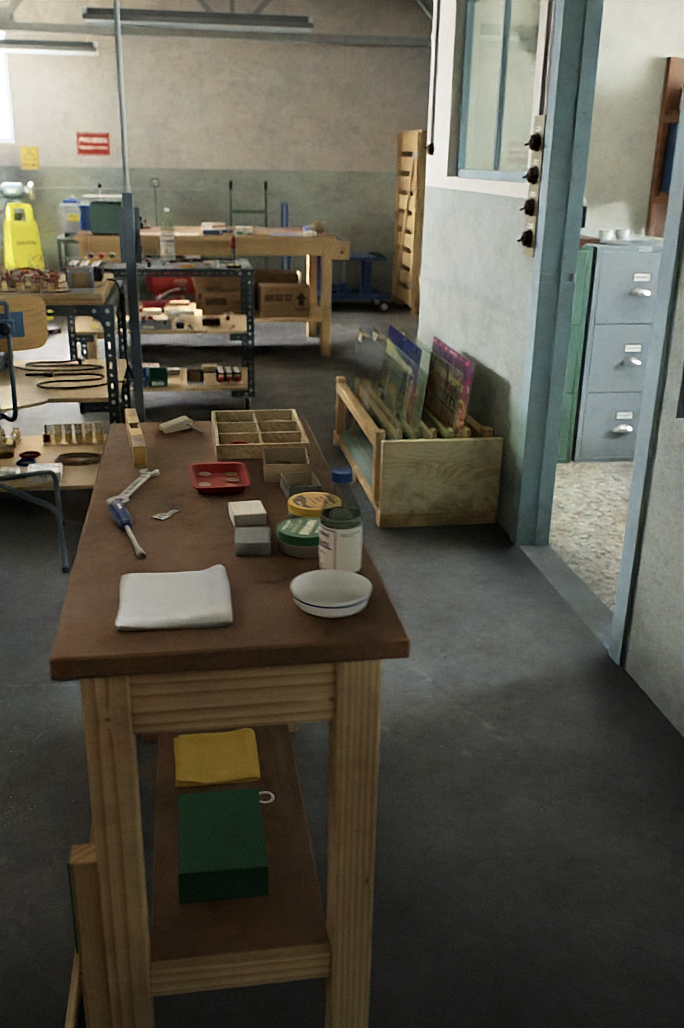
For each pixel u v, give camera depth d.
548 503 3.590
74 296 3.493
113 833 1.293
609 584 3.319
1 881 1.918
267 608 1.296
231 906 1.499
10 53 8.415
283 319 6.916
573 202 3.207
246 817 1.609
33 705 2.529
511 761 2.331
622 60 4.630
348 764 1.313
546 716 2.523
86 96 8.627
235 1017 1.625
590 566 3.464
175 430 2.111
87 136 8.741
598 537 3.733
